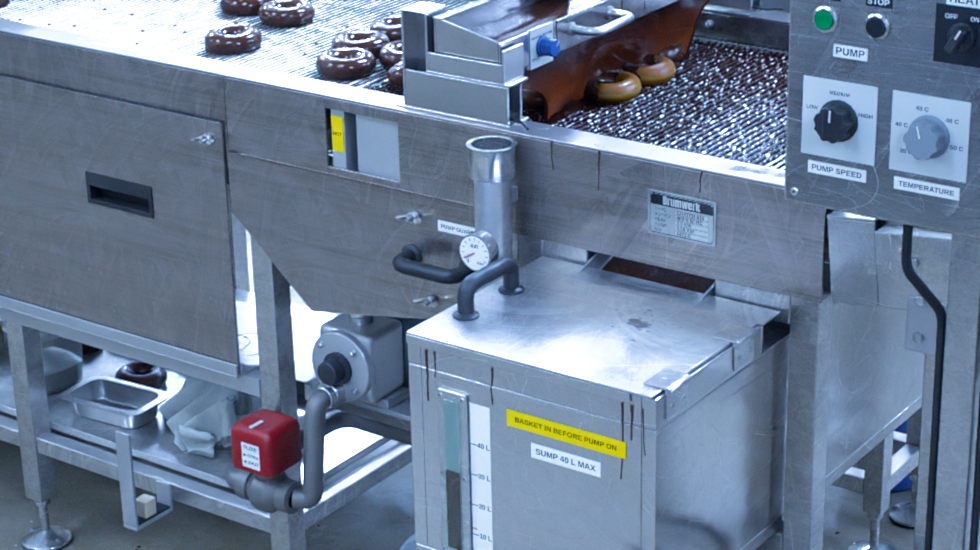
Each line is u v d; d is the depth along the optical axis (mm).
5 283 3547
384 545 3723
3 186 3469
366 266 3056
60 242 3431
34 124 3375
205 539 3756
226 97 3117
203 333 3302
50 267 3466
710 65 3258
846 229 2579
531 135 2813
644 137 2938
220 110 3133
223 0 3588
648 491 2494
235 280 4221
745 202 2651
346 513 3834
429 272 2922
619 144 2770
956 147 2224
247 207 3158
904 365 3047
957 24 2173
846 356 2869
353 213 3037
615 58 3142
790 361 2693
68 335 3511
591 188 2783
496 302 2712
